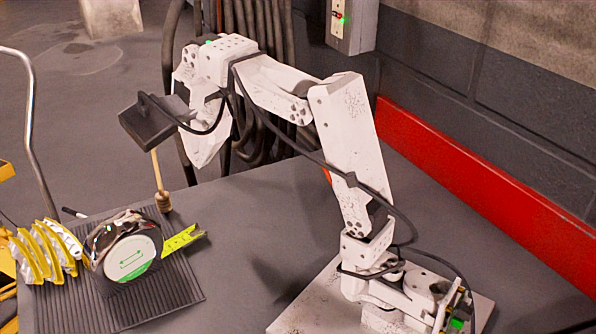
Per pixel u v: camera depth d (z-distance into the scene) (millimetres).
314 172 737
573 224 519
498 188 605
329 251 592
